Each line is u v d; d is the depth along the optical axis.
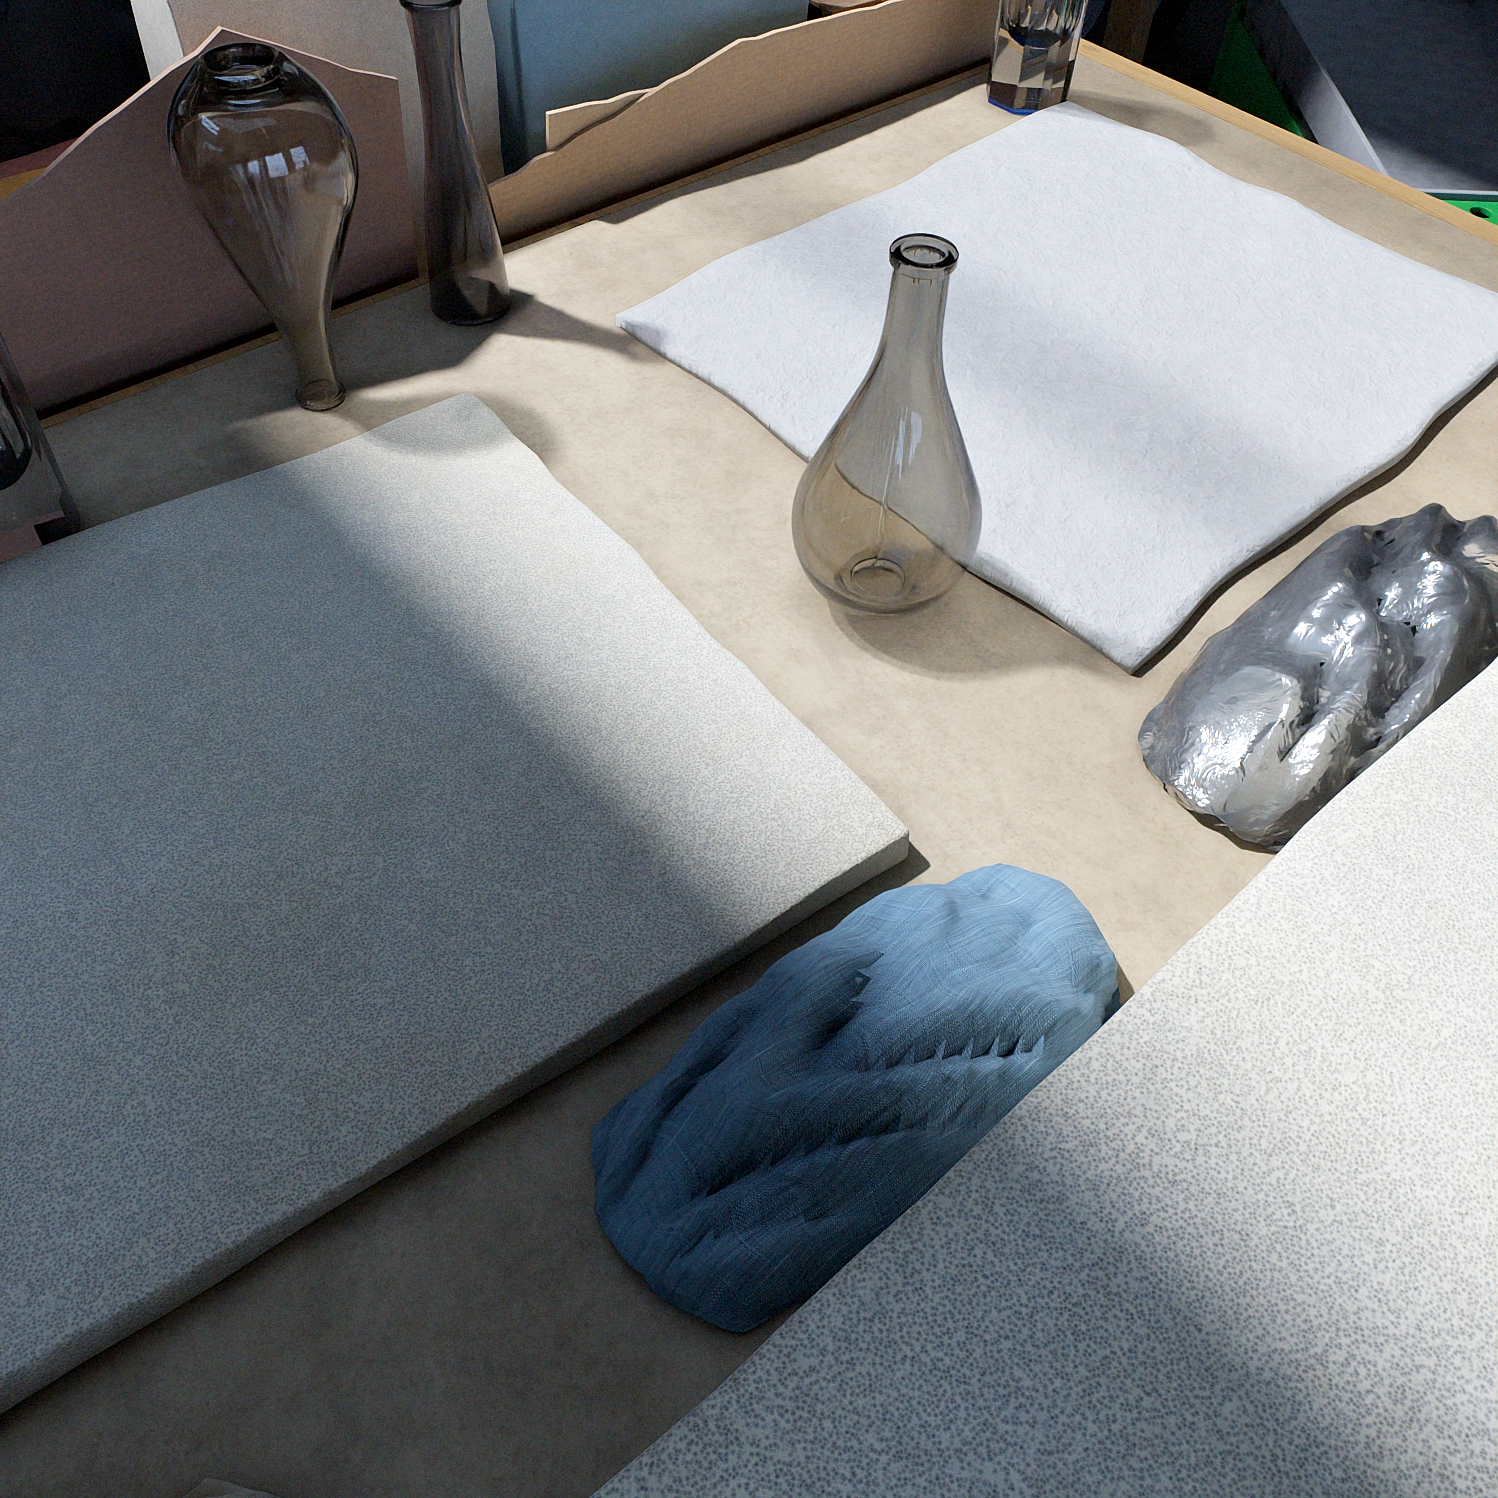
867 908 0.695
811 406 1.034
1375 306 1.153
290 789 0.764
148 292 1.025
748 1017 0.646
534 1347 0.598
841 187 1.276
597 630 0.851
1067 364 1.083
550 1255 0.624
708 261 1.184
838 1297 0.439
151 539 0.890
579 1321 0.605
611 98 1.202
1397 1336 0.437
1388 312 1.147
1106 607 0.901
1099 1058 0.498
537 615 0.856
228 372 1.056
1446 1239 0.458
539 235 1.203
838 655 0.879
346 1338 0.598
